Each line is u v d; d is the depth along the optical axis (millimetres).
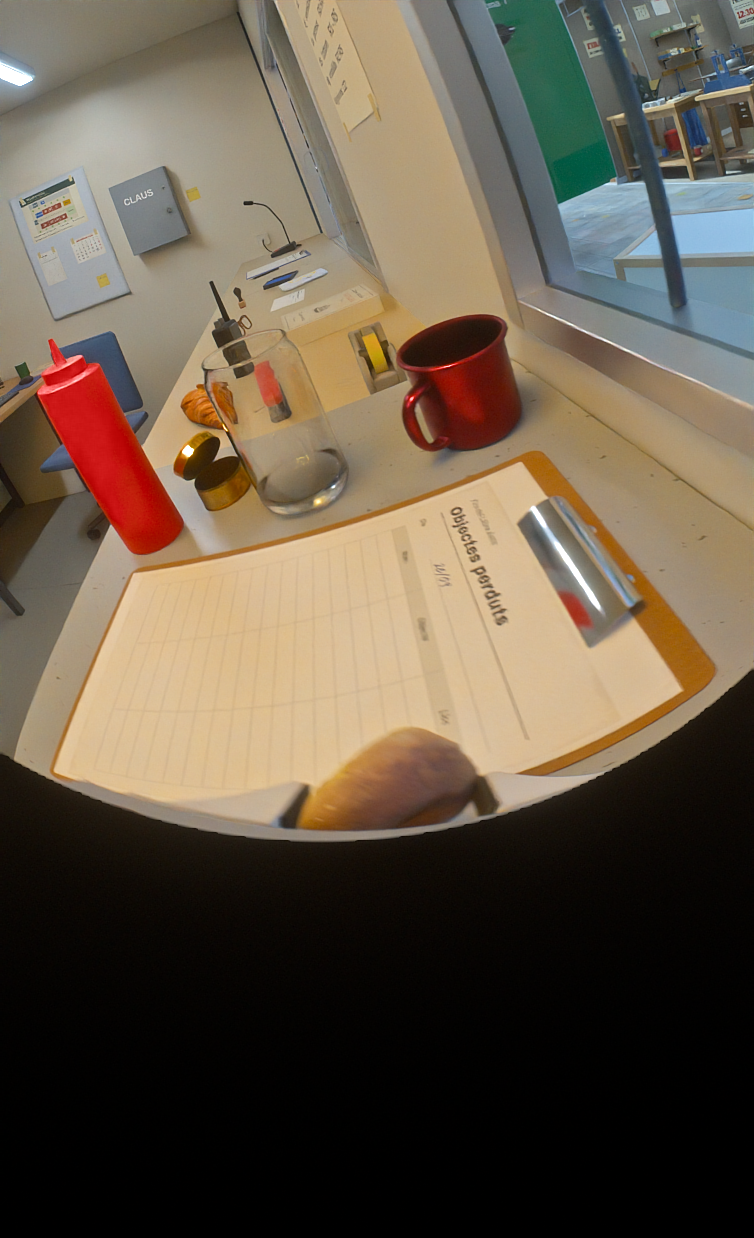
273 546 296
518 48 542
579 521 207
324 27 715
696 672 90
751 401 150
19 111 2745
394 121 563
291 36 1083
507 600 188
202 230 2902
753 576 121
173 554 320
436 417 341
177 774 115
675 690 87
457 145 388
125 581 295
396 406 448
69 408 313
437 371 322
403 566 240
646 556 176
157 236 2783
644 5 4962
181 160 2862
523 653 153
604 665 126
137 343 2916
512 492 267
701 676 85
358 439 413
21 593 1556
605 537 200
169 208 2747
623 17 4948
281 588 251
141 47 2753
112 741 136
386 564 247
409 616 202
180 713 162
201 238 2905
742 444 154
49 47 2198
